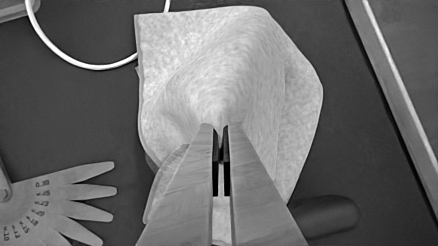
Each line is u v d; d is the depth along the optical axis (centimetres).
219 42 19.8
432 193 28.1
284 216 7.8
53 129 27.3
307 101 27.5
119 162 27.2
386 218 27.8
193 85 17.1
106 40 28.8
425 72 123.5
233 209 8.1
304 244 6.9
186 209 8.1
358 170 28.4
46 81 27.9
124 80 28.3
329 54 29.9
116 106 27.9
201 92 15.7
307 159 28.2
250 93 16.4
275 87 21.4
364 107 29.3
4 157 26.6
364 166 28.5
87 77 28.1
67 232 25.8
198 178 9.5
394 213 28.0
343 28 30.4
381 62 29.1
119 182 26.9
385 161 28.6
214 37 25.8
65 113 27.5
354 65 29.9
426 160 27.5
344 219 22.7
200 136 12.5
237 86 15.4
